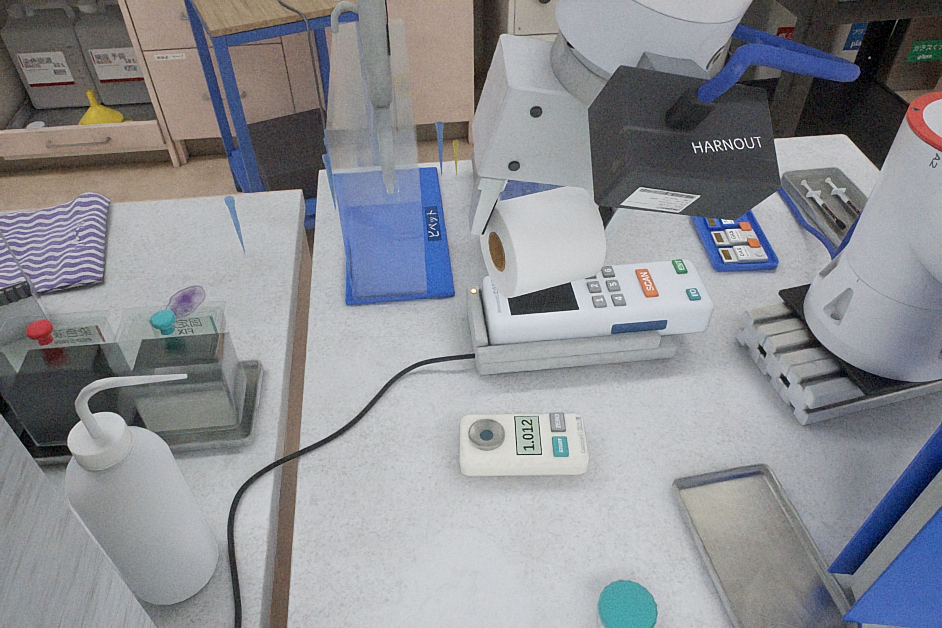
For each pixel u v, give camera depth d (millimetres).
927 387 687
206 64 2027
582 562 578
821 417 670
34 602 240
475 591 561
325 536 596
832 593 554
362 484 631
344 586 565
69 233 871
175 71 2206
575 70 337
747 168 279
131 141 2324
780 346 691
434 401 697
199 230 895
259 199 941
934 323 618
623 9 298
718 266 825
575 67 336
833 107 2291
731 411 686
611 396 700
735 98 289
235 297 806
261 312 789
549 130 364
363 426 677
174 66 2195
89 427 448
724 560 575
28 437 667
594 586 564
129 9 2069
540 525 602
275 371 727
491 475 630
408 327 770
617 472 638
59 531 260
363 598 558
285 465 693
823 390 651
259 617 549
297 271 863
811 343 700
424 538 594
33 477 246
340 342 755
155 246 873
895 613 516
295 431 761
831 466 641
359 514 610
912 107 579
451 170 987
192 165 2437
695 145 276
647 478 633
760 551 580
